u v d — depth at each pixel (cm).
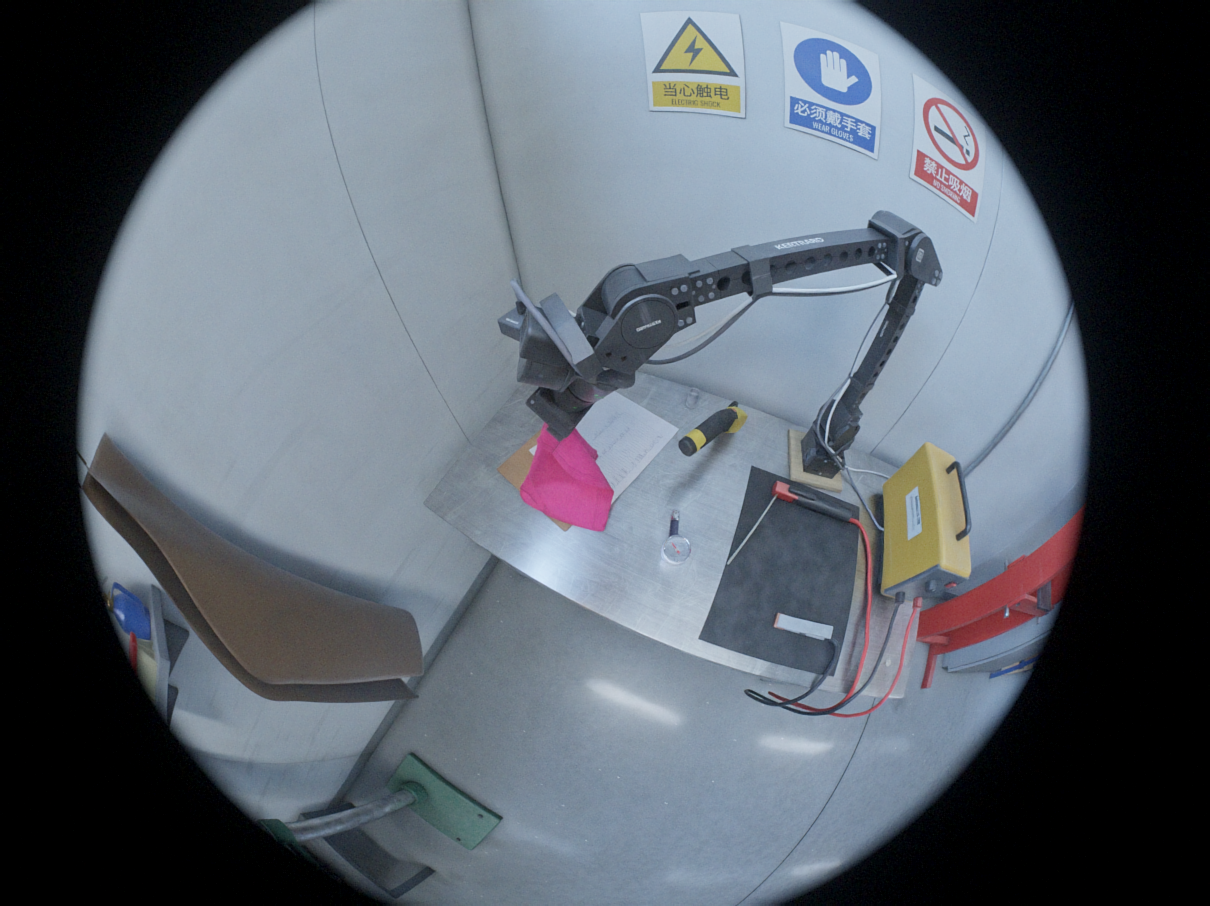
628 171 47.0
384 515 66.0
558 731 81.3
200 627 10.9
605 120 39.2
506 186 60.2
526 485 63.5
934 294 27.2
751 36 12.9
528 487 63.2
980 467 34.1
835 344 50.5
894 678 25.4
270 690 16.5
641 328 24.2
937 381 36.6
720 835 35.6
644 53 24.1
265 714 24.0
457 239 58.6
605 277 27.0
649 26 18.1
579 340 25.5
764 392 70.9
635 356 26.5
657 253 59.2
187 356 16.3
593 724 82.6
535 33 23.6
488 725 82.5
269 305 28.4
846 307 43.6
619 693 90.3
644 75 28.4
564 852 38.3
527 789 62.9
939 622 41.9
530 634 108.4
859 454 60.8
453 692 91.4
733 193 41.0
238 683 20.2
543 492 61.5
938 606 46.8
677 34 18.2
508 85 36.5
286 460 39.2
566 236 65.9
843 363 52.1
